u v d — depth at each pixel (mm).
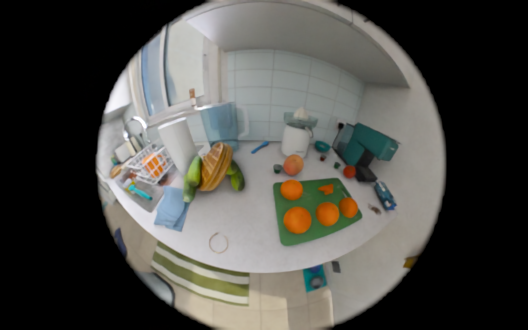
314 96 411
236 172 288
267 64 305
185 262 393
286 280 452
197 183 204
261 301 265
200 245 134
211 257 120
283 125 529
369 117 354
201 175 254
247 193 279
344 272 299
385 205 198
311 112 464
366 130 281
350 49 109
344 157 450
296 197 254
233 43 176
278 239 178
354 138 366
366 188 301
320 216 201
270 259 139
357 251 307
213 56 236
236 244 159
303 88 387
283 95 416
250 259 135
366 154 318
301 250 155
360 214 201
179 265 333
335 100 411
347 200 220
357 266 238
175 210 174
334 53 176
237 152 463
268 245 165
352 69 233
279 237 182
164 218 144
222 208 227
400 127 168
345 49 122
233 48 215
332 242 160
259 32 128
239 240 167
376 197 255
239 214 222
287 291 355
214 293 242
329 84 354
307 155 484
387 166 267
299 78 352
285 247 162
